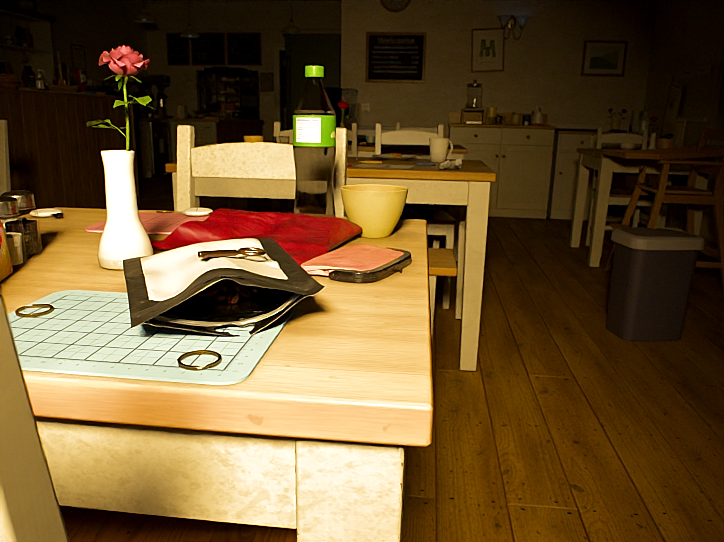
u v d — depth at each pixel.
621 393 2.055
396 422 0.359
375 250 0.717
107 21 8.588
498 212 5.872
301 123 0.877
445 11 5.820
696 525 1.369
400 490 0.392
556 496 1.478
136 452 0.414
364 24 5.944
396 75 6.025
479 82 5.955
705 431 1.801
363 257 0.680
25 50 6.616
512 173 5.719
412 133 3.142
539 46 5.798
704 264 3.268
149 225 0.905
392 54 5.977
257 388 0.373
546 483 1.532
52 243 0.782
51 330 0.459
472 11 5.790
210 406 0.371
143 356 0.413
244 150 1.230
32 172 4.485
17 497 0.177
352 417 0.362
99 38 8.408
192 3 9.552
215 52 9.733
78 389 0.378
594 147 5.593
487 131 5.639
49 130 4.661
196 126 7.137
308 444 0.389
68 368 0.390
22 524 0.180
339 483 0.395
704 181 3.632
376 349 0.441
